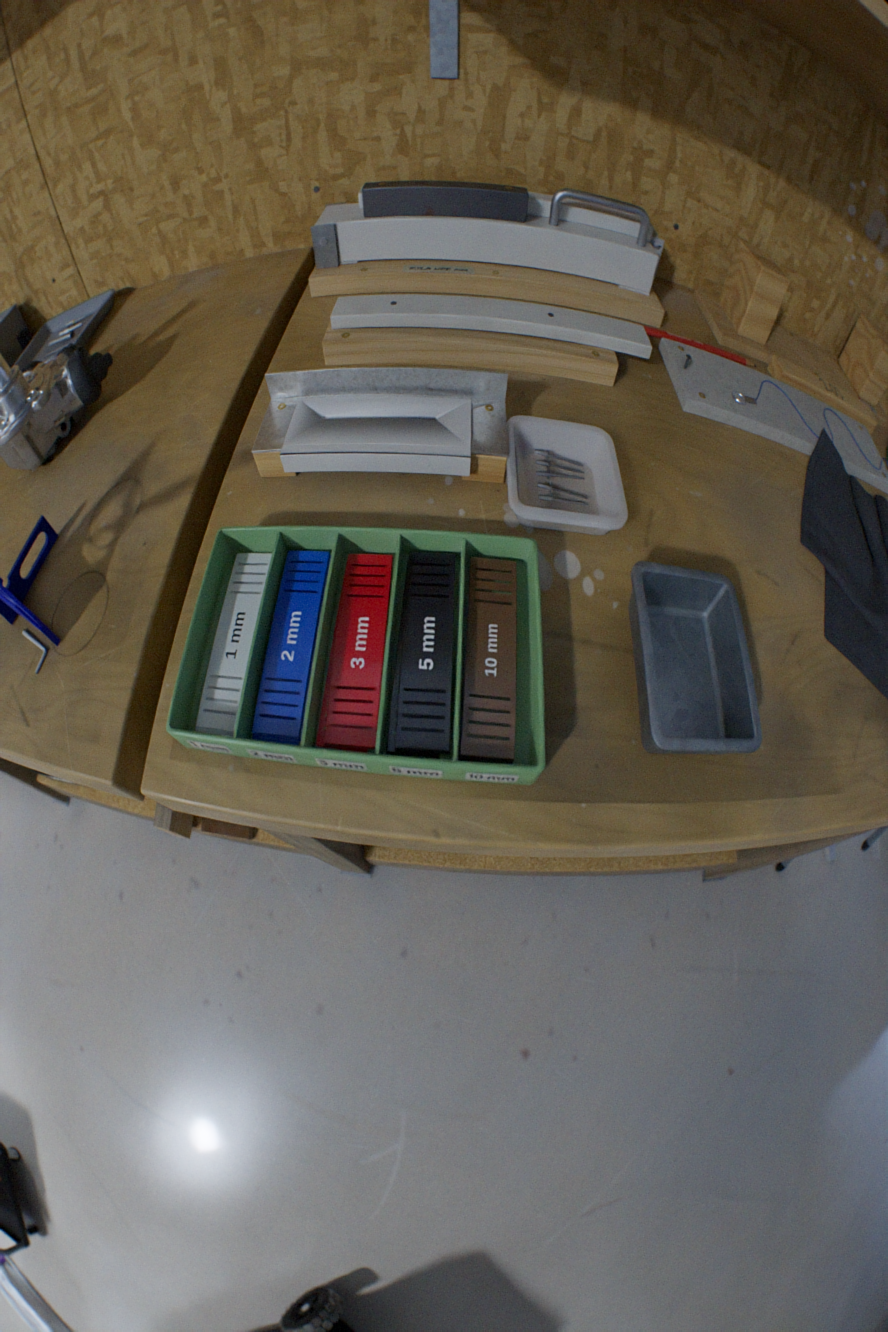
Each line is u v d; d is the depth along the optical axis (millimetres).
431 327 350
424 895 1024
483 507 300
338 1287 624
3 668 266
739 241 343
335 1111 832
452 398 308
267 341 405
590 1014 904
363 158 383
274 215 438
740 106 229
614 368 338
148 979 928
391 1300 611
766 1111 730
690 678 250
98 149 298
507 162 376
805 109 184
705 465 320
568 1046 879
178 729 223
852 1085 682
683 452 325
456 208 356
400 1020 918
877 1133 563
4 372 269
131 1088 808
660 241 365
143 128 298
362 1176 767
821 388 358
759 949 914
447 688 240
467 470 291
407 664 245
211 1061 863
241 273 462
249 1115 816
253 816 231
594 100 291
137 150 320
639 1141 764
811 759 230
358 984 950
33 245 374
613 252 362
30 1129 683
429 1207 733
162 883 1024
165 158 342
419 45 265
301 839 571
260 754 229
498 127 342
